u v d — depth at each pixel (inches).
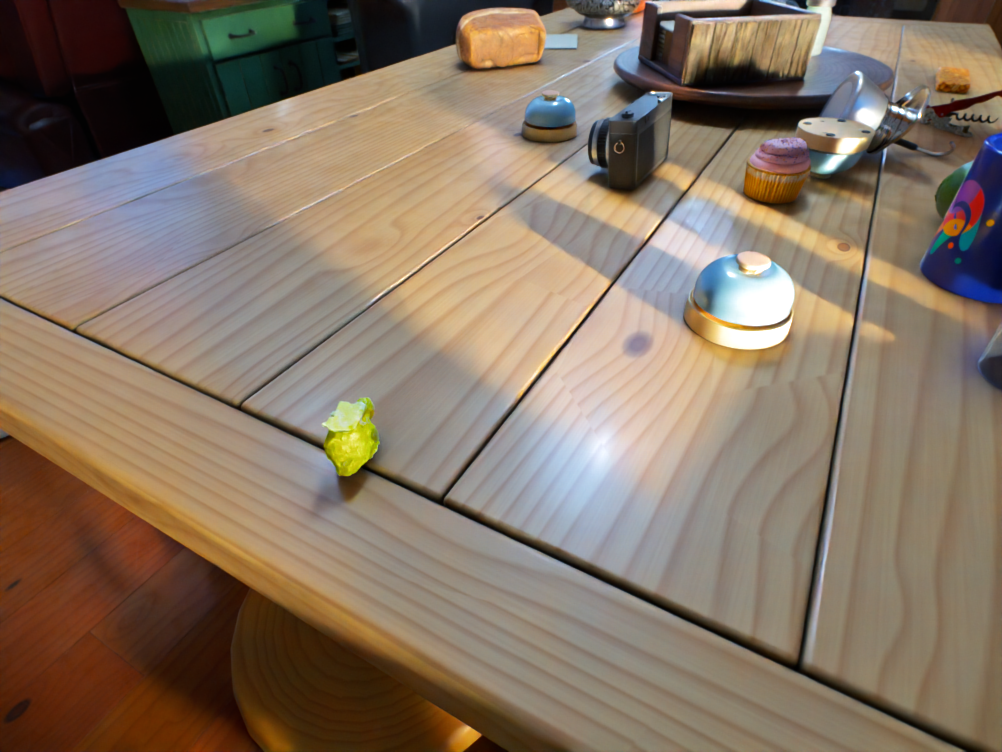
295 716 19.90
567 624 9.59
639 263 19.03
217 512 11.49
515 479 12.01
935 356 14.96
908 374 14.42
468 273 18.70
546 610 9.79
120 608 41.99
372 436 12.07
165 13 77.95
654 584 10.13
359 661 21.30
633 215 21.91
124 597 42.65
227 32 80.29
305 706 20.14
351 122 31.84
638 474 12.06
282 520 11.31
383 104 34.59
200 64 80.31
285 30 88.09
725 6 34.67
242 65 83.76
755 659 9.11
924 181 24.01
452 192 23.94
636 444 12.73
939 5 168.52
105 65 89.89
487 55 40.52
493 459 12.45
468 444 12.81
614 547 10.72
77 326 16.82
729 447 12.61
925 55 42.49
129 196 24.18
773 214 21.77
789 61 30.78
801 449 12.53
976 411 13.36
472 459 12.60
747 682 8.84
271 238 20.90
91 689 37.66
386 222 21.79
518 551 10.68
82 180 25.70
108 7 85.49
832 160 23.09
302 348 15.69
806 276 18.20
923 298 17.10
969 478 11.84
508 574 10.32
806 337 15.70
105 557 45.31
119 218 22.48
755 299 14.62
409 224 21.62
